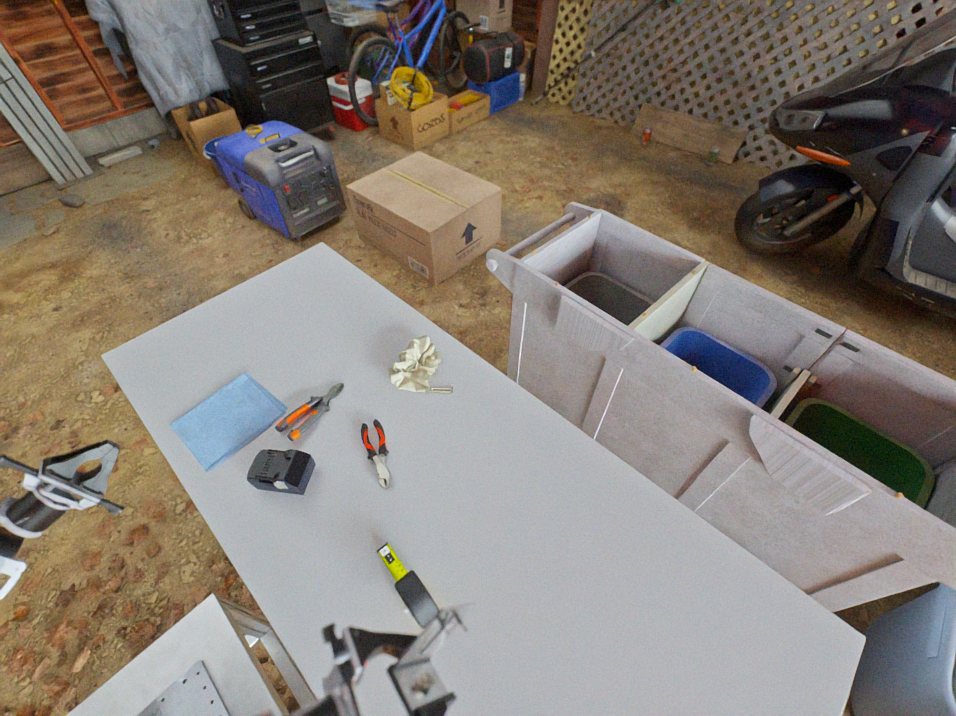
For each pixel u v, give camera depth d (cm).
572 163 343.1
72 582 152.1
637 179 325.8
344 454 100.7
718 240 275.6
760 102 316.8
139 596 149.0
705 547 86.8
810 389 118.9
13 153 311.6
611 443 137.8
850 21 270.4
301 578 83.9
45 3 296.7
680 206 301.1
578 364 128.6
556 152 355.2
